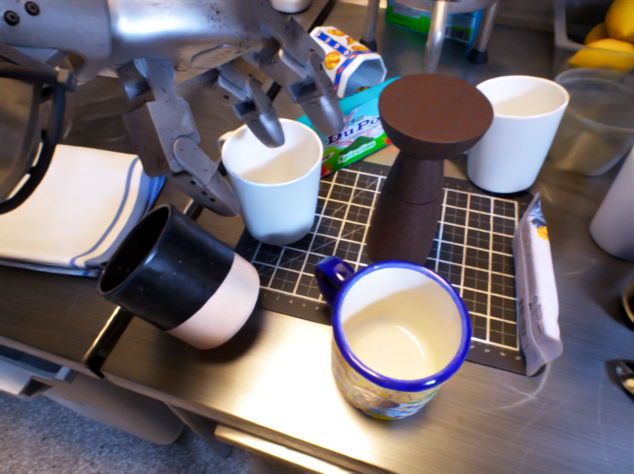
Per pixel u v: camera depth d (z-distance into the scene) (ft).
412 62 2.095
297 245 1.398
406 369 1.128
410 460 1.021
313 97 0.889
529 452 1.032
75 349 1.191
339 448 1.037
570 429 1.064
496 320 1.233
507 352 1.174
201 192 0.775
